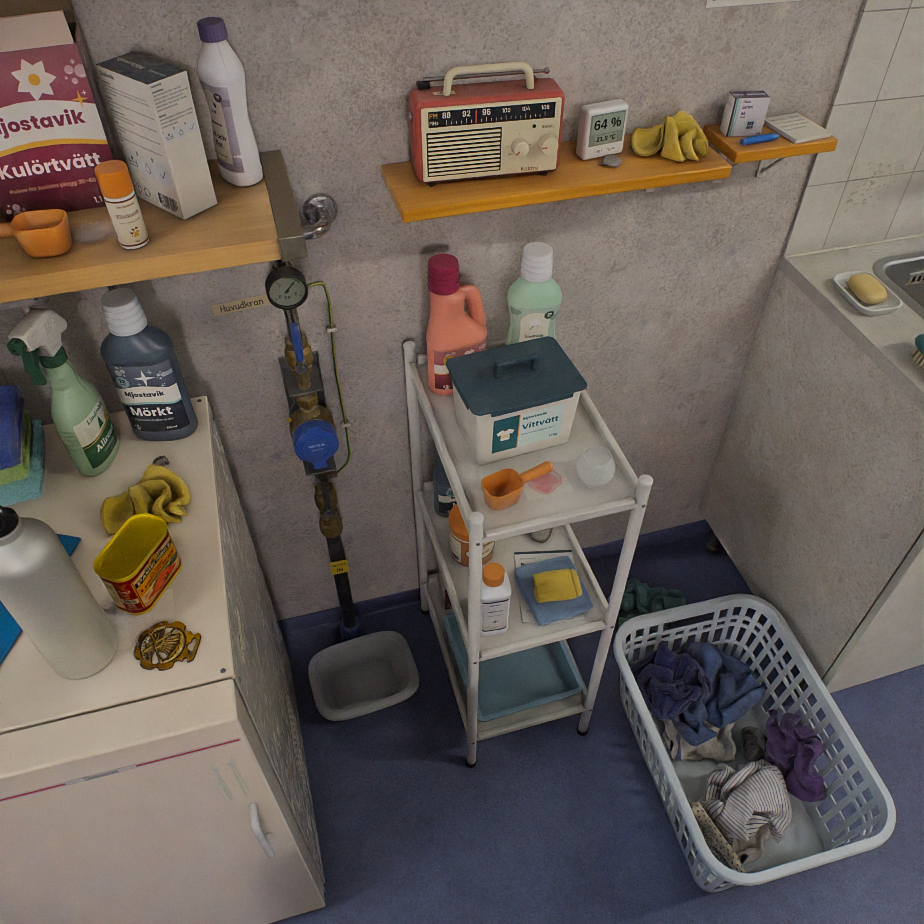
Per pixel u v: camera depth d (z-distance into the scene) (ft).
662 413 5.930
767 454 5.766
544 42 3.730
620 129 3.913
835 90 4.360
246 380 4.632
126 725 2.933
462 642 5.994
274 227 3.246
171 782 3.167
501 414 3.875
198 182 3.252
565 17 3.674
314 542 5.841
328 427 4.629
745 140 4.079
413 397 4.896
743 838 5.004
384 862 5.315
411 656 6.171
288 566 5.952
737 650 6.161
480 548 3.869
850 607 5.176
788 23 4.004
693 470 6.569
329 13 3.381
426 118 3.493
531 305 4.289
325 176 3.895
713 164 3.950
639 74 3.978
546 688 5.735
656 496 6.683
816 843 5.391
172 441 3.974
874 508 4.761
